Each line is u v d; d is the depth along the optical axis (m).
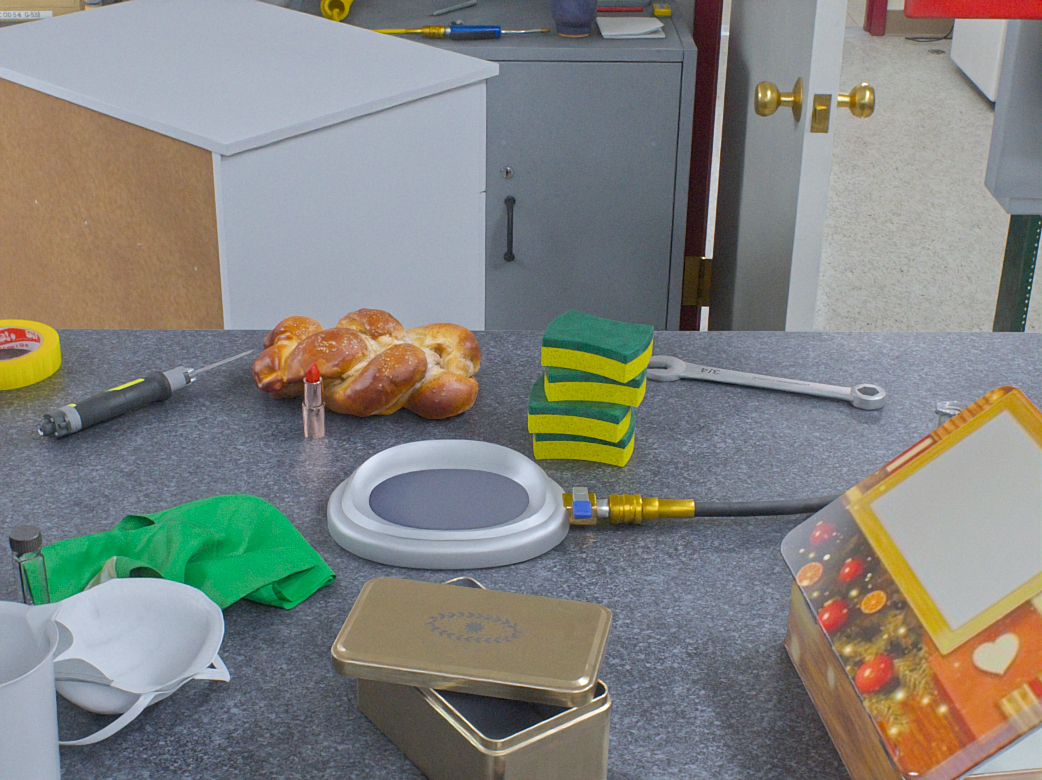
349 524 1.343
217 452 1.490
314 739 1.134
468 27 2.989
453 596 1.133
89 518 1.386
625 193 3.083
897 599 1.090
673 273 3.158
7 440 1.504
